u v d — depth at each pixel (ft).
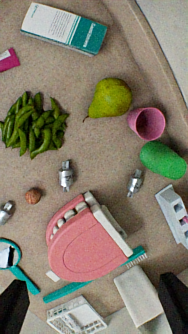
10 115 1.566
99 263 1.765
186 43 1.118
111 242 1.726
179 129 1.671
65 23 1.360
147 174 1.977
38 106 1.596
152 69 1.513
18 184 1.773
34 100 1.584
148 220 2.124
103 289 2.279
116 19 1.483
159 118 1.659
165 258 2.328
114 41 1.595
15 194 1.791
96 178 1.891
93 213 1.630
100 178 1.898
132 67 1.682
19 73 1.536
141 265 2.282
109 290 2.302
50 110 1.585
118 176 1.926
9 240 1.897
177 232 2.175
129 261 2.118
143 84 1.739
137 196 2.021
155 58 1.389
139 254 2.117
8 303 0.248
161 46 1.355
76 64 1.597
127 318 2.309
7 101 1.577
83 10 1.478
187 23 0.996
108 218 1.808
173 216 1.993
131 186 1.889
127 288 2.080
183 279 2.377
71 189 1.875
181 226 1.975
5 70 1.488
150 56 1.427
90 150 1.812
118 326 2.270
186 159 1.840
